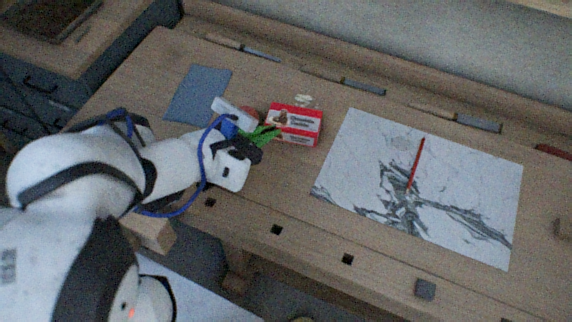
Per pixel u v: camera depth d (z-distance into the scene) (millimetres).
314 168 967
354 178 952
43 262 318
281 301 1645
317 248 862
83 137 422
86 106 1056
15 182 378
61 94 1236
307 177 954
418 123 1044
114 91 1085
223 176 731
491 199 929
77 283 316
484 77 1125
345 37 1214
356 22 1157
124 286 344
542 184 954
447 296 813
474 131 1034
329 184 943
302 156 985
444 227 890
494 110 1145
